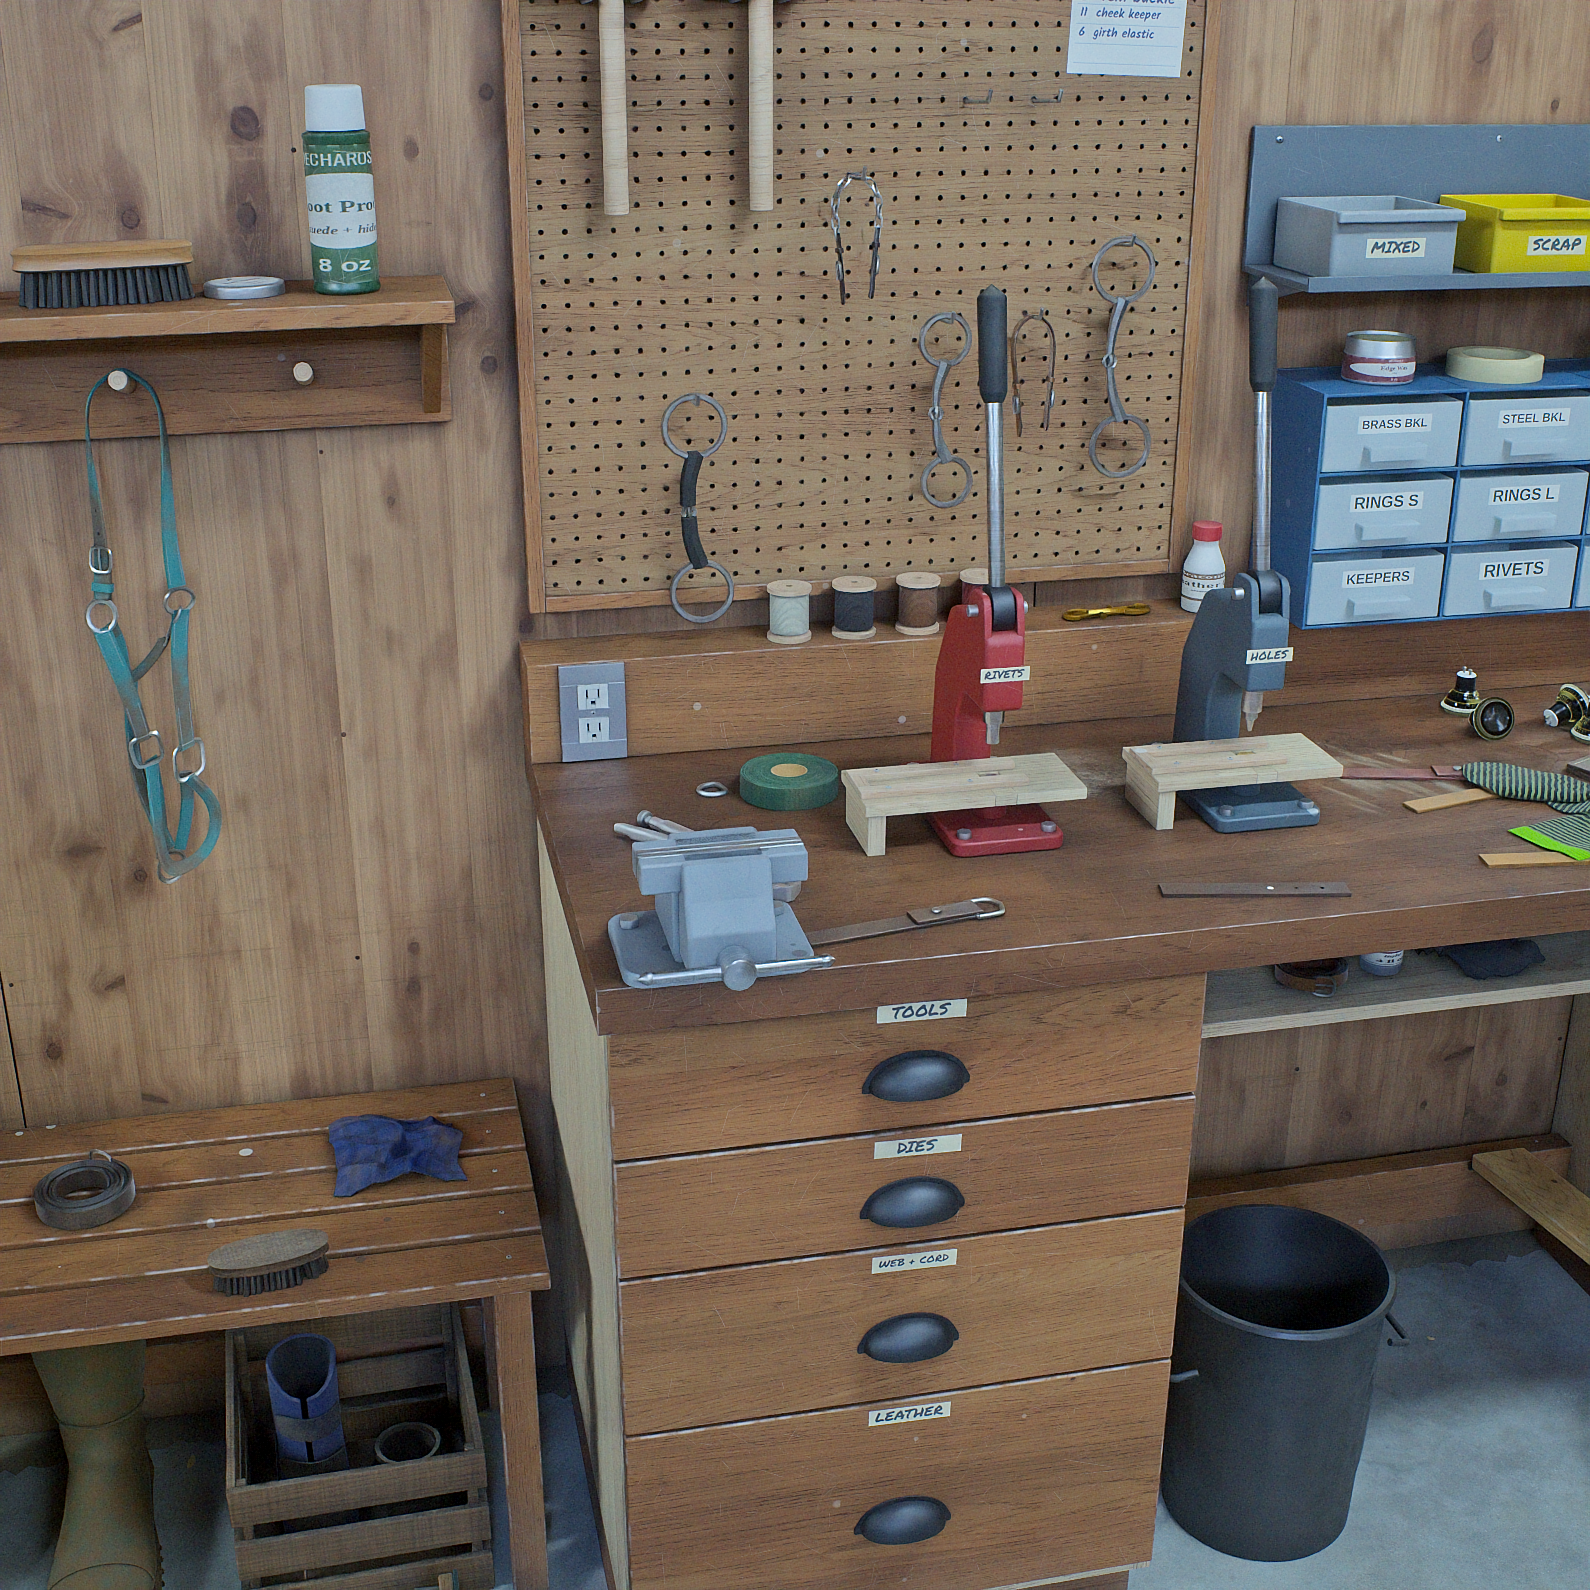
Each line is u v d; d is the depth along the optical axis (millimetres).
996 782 2018
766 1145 1877
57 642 2166
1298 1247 2428
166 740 2232
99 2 1944
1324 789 2166
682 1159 1858
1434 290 2357
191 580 2172
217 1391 2558
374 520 2191
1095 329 2264
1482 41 2257
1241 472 2391
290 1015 2388
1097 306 2254
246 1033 2383
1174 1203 2000
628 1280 1898
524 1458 2199
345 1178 2236
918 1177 1919
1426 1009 2494
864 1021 1845
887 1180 1916
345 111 1913
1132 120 2184
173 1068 2380
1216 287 2298
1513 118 2299
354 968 2382
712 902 1684
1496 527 2315
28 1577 2308
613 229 2131
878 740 2304
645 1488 1991
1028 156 2175
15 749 2199
